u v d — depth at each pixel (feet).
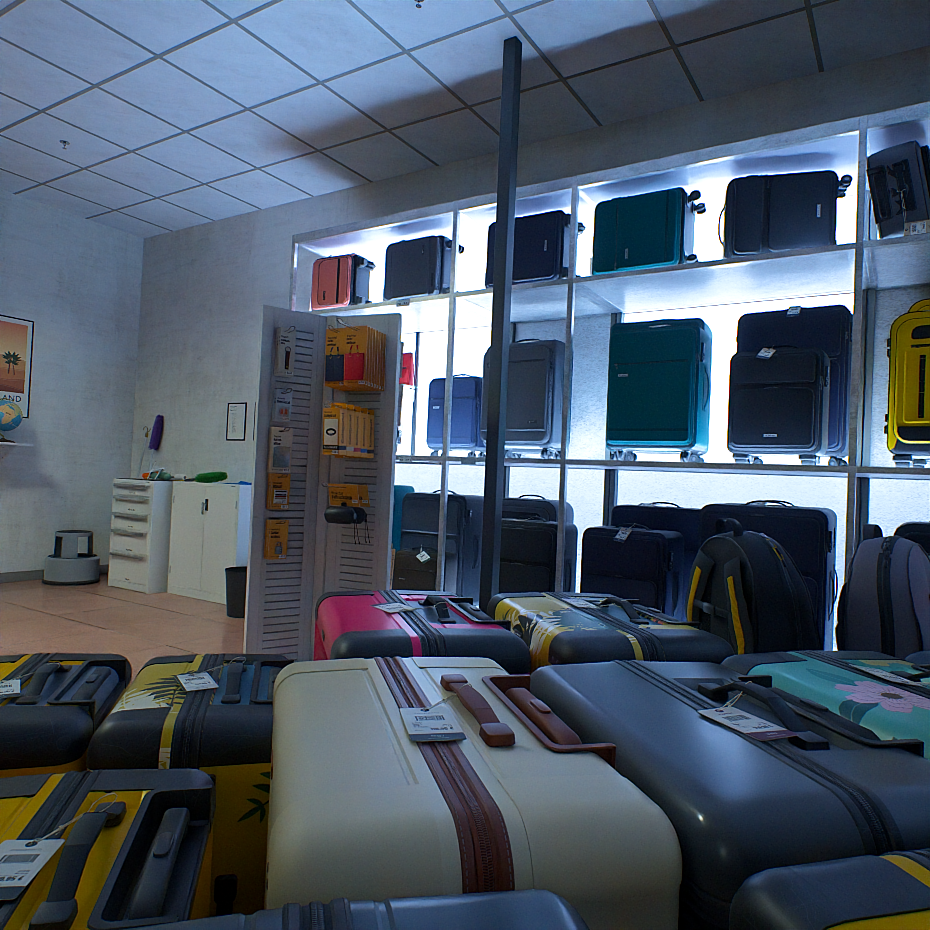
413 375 15.720
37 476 19.638
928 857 1.664
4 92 13.699
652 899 1.779
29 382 19.368
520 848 1.721
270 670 4.247
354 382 9.411
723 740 2.385
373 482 9.836
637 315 13.314
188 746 3.236
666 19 10.697
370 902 1.402
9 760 3.124
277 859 1.647
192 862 2.343
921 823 1.961
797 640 4.404
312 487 10.119
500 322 11.180
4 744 3.137
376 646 3.601
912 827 1.946
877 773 2.162
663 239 10.894
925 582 4.821
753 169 10.689
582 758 2.196
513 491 14.587
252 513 9.595
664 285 11.485
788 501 11.772
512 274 12.316
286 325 9.856
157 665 4.246
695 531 11.573
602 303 12.774
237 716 3.408
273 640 9.791
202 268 20.500
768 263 10.147
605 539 11.234
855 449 9.264
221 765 3.258
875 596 4.673
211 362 20.101
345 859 1.624
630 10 10.531
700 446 10.978
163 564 18.568
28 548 19.487
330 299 14.682
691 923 1.897
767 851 1.832
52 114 14.485
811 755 2.277
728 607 4.599
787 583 4.458
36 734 3.195
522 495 13.846
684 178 11.106
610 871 1.747
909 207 9.082
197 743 3.248
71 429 20.399
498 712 2.583
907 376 9.191
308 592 10.098
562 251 11.981
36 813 2.372
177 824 2.358
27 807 2.426
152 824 2.534
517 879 1.684
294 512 9.956
